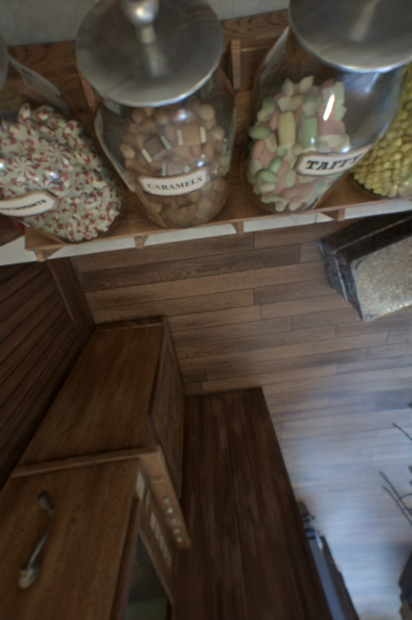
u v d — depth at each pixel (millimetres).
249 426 1725
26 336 1052
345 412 2204
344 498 2866
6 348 945
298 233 1447
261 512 1323
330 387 2050
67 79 274
